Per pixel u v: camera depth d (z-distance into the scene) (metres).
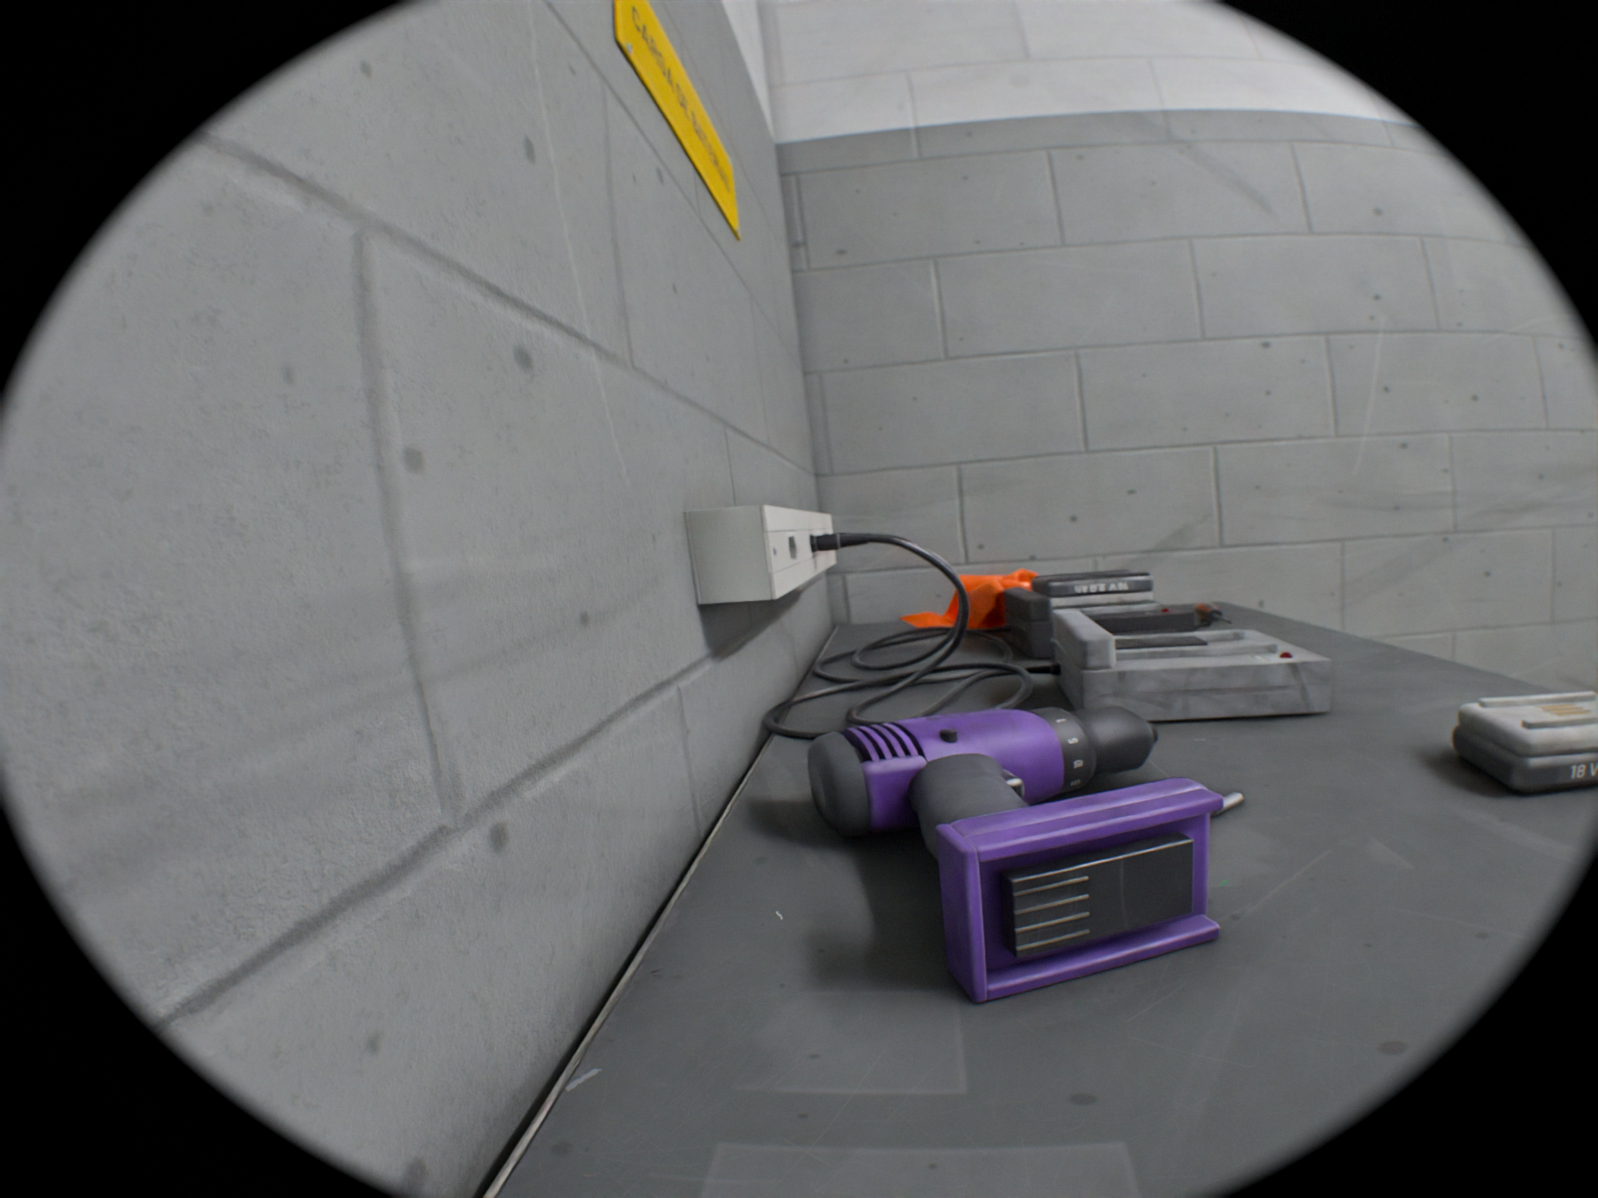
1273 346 1.063
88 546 0.101
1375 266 1.020
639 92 0.409
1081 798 0.244
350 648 0.161
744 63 0.859
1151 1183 0.137
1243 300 1.057
